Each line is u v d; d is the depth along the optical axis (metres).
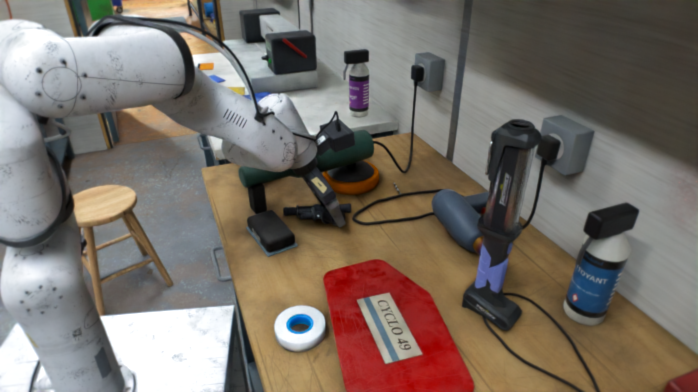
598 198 0.872
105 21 0.592
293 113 0.847
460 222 0.953
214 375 0.840
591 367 0.726
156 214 2.720
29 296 0.614
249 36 2.154
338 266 0.932
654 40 0.717
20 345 0.899
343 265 0.935
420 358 0.713
